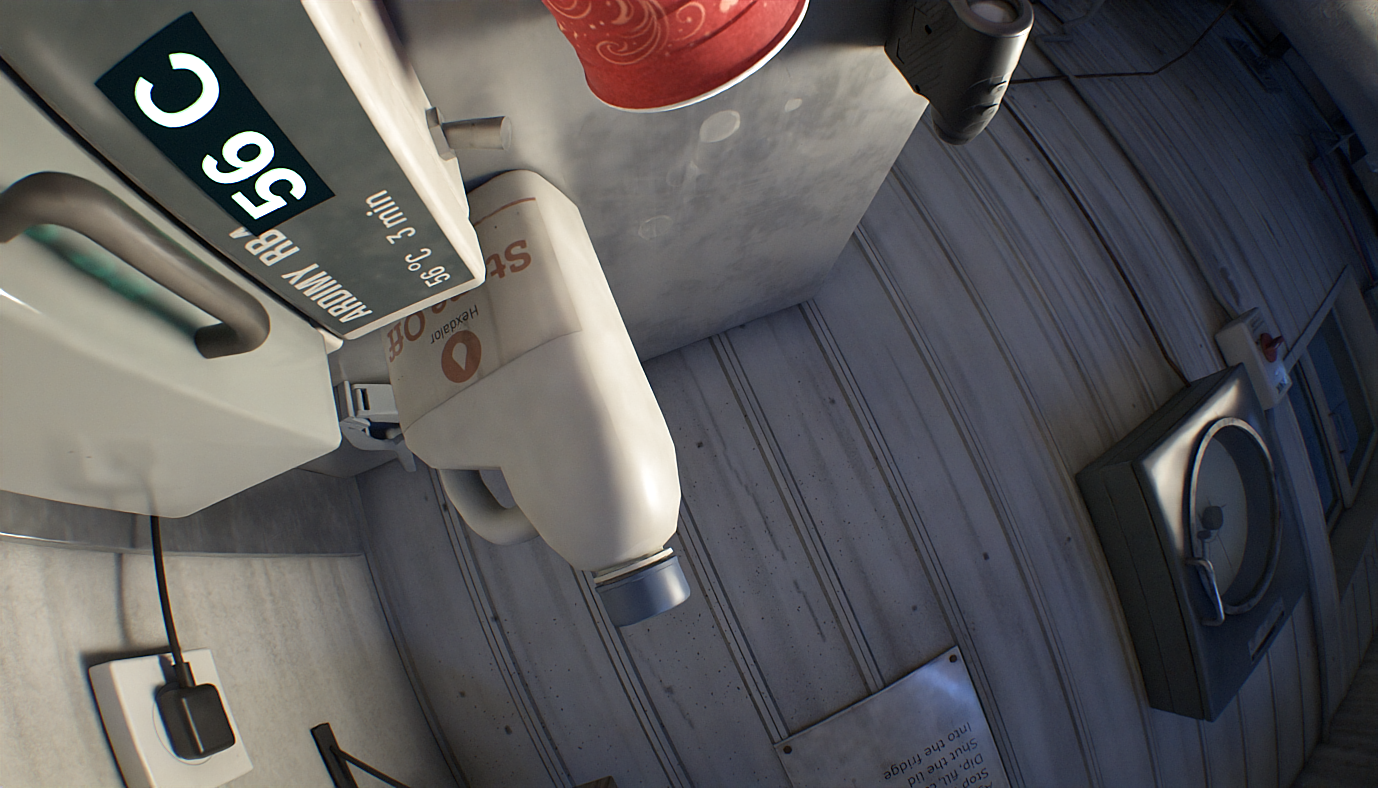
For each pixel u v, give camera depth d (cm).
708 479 56.9
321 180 10.2
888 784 46.7
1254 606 42.4
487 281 21.3
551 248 21.6
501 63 17.1
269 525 34.9
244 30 6.0
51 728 8.6
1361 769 28.6
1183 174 80.9
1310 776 39.6
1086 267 69.1
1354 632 52.2
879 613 53.6
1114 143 80.1
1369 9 24.3
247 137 7.9
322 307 14.4
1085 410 62.4
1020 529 57.1
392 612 49.7
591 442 19.2
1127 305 68.4
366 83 8.9
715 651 51.5
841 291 64.7
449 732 46.4
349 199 11.3
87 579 15.6
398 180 11.6
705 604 53.0
